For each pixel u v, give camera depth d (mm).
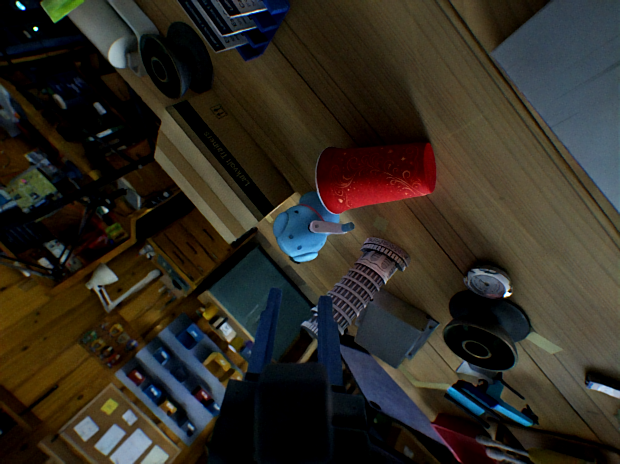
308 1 281
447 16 227
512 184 272
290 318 2551
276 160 450
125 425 2090
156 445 2138
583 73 196
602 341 313
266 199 437
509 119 243
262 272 2557
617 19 175
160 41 364
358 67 291
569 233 269
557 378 380
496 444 498
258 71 367
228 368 2314
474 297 373
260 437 87
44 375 1977
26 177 1806
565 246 277
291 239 379
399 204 363
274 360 2368
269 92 377
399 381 652
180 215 2760
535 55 204
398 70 271
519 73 214
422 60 255
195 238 2163
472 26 222
